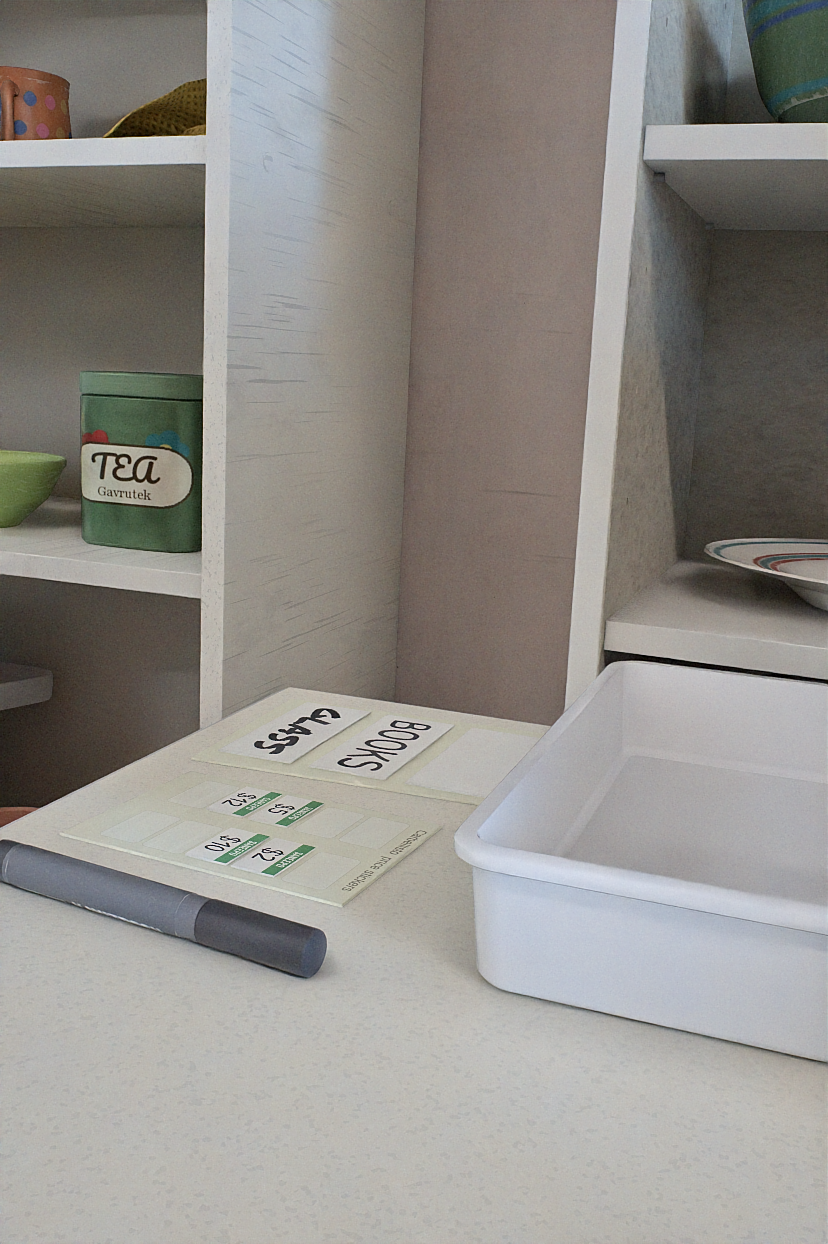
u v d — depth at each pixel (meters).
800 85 0.656
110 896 0.409
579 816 0.514
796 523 0.892
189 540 0.830
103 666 1.147
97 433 0.830
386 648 1.012
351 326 0.872
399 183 0.924
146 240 1.051
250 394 0.745
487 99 0.930
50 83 0.957
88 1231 0.266
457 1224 0.273
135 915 0.404
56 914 0.416
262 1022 0.353
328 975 0.383
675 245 0.737
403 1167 0.292
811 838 0.508
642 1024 0.362
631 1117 0.316
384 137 0.888
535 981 0.370
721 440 0.901
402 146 0.921
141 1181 0.283
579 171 0.914
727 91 0.858
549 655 0.990
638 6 0.597
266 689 0.812
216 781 0.551
